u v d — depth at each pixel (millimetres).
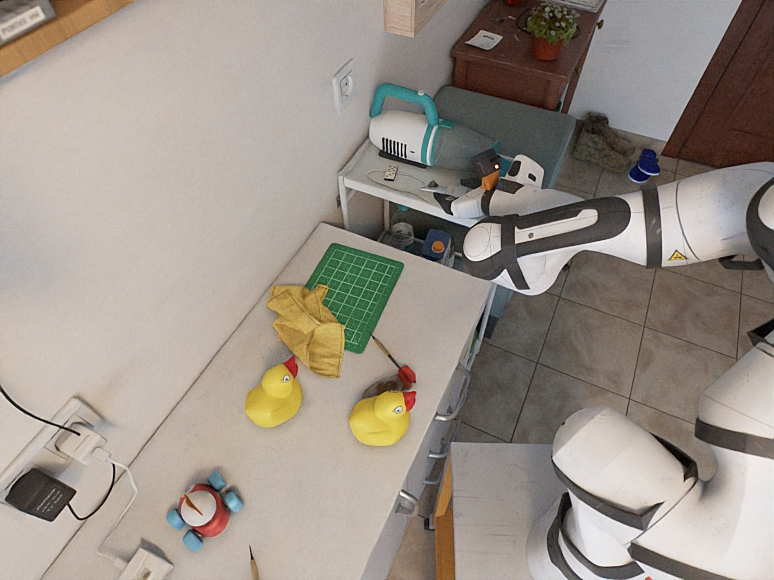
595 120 2479
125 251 646
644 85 2312
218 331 911
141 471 795
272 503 765
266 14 734
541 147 1378
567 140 1492
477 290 1012
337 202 1178
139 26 552
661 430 1654
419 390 879
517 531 818
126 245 644
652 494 488
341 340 930
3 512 600
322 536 737
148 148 622
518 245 703
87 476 727
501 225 722
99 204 585
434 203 1051
